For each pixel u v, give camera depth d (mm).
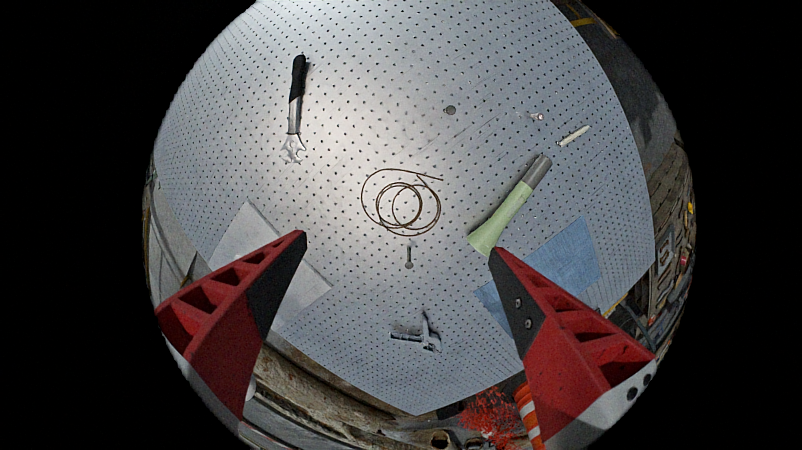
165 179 513
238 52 404
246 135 508
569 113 518
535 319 61
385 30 437
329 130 524
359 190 583
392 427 2522
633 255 703
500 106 516
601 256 691
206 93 435
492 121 530
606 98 493
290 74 461
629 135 532
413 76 486
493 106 516
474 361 843
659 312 1674
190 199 561
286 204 587
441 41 453
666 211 1060
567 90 494
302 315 729
